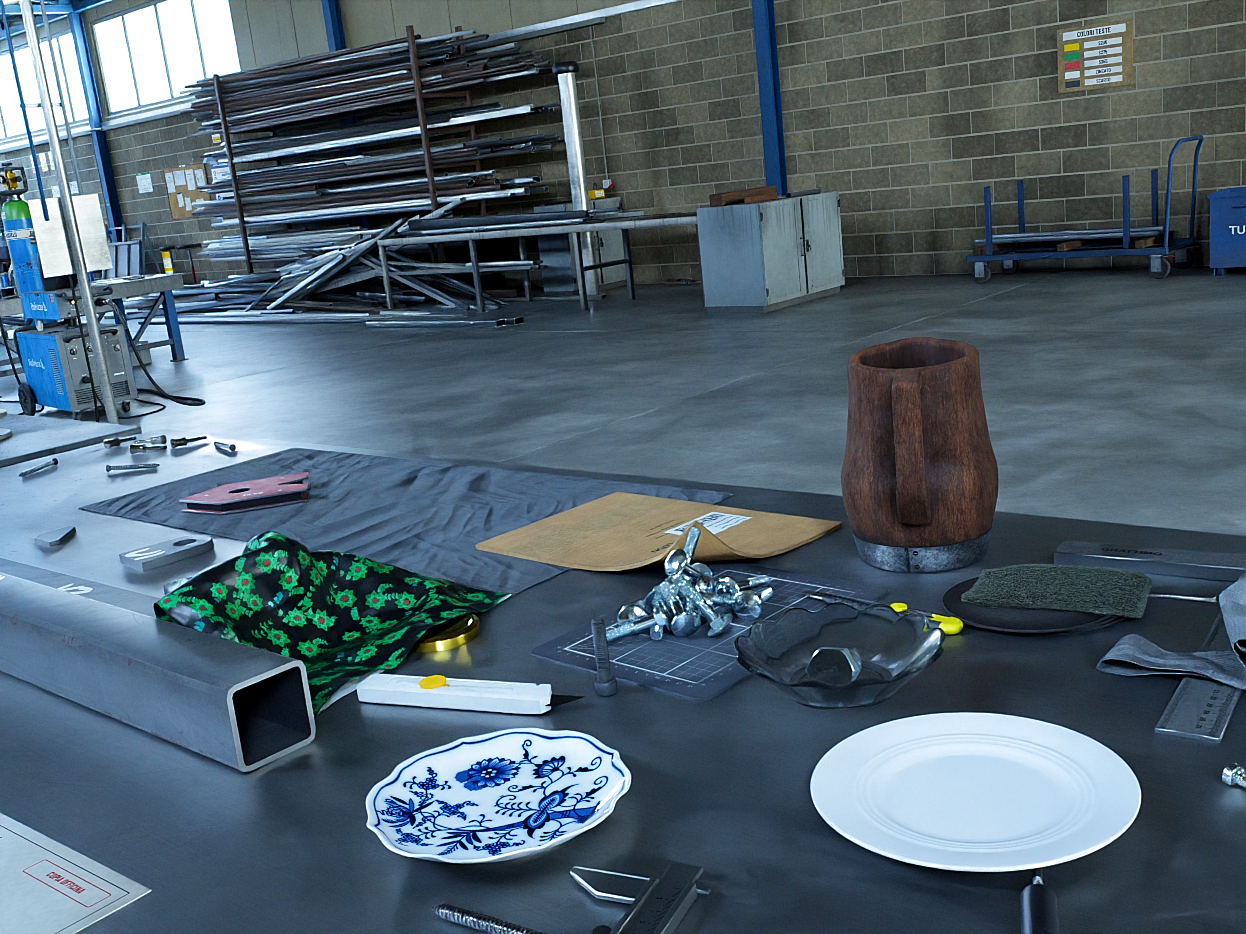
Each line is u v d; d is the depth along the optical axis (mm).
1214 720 722
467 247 14395
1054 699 778
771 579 1048
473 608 1049
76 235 6888
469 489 1482
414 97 13774
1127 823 608
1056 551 1010
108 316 17115
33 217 6762
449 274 13385
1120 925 554
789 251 10067
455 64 13472
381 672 943
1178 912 558
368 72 14211
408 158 14261
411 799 722
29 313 8485
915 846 614
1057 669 820
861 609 944
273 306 14431
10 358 9906
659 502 1317
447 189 13982
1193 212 9620
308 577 1018
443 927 609
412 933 607
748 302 9990
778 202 9886
